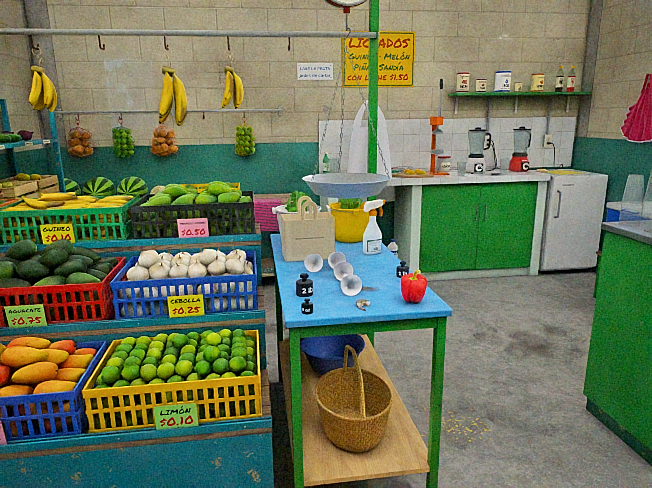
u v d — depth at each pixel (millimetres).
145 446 1420
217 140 4068
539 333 3115
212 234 2043
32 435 1390
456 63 4190
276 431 2180
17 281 1672
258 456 1482
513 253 4152
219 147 4084
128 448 1414
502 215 4051
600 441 2083
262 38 3922
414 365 2738
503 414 2280
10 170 3305
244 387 1447
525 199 4045
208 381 1425
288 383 2118
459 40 4146
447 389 2494
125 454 1417
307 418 1870
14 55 3442
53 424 1391
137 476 1441
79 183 3997
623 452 2014
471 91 4269
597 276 3660
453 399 2406
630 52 3811
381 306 1481
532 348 2917
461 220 4010
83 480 1419
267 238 4336
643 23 3673
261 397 1620
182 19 3806
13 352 1421
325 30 3975
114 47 3787
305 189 4275
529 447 2052
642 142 3691
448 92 4242
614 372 2098
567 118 4443
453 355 2846
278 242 2255
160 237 2015
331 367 2127
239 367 1469
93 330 1680
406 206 4053
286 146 4160
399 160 4318
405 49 4093
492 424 2208
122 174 4028
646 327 1912
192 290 1753
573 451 2024
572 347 2923
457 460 1981
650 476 1879
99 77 3824
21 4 3588
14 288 1632
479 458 1991
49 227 1920
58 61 3756
